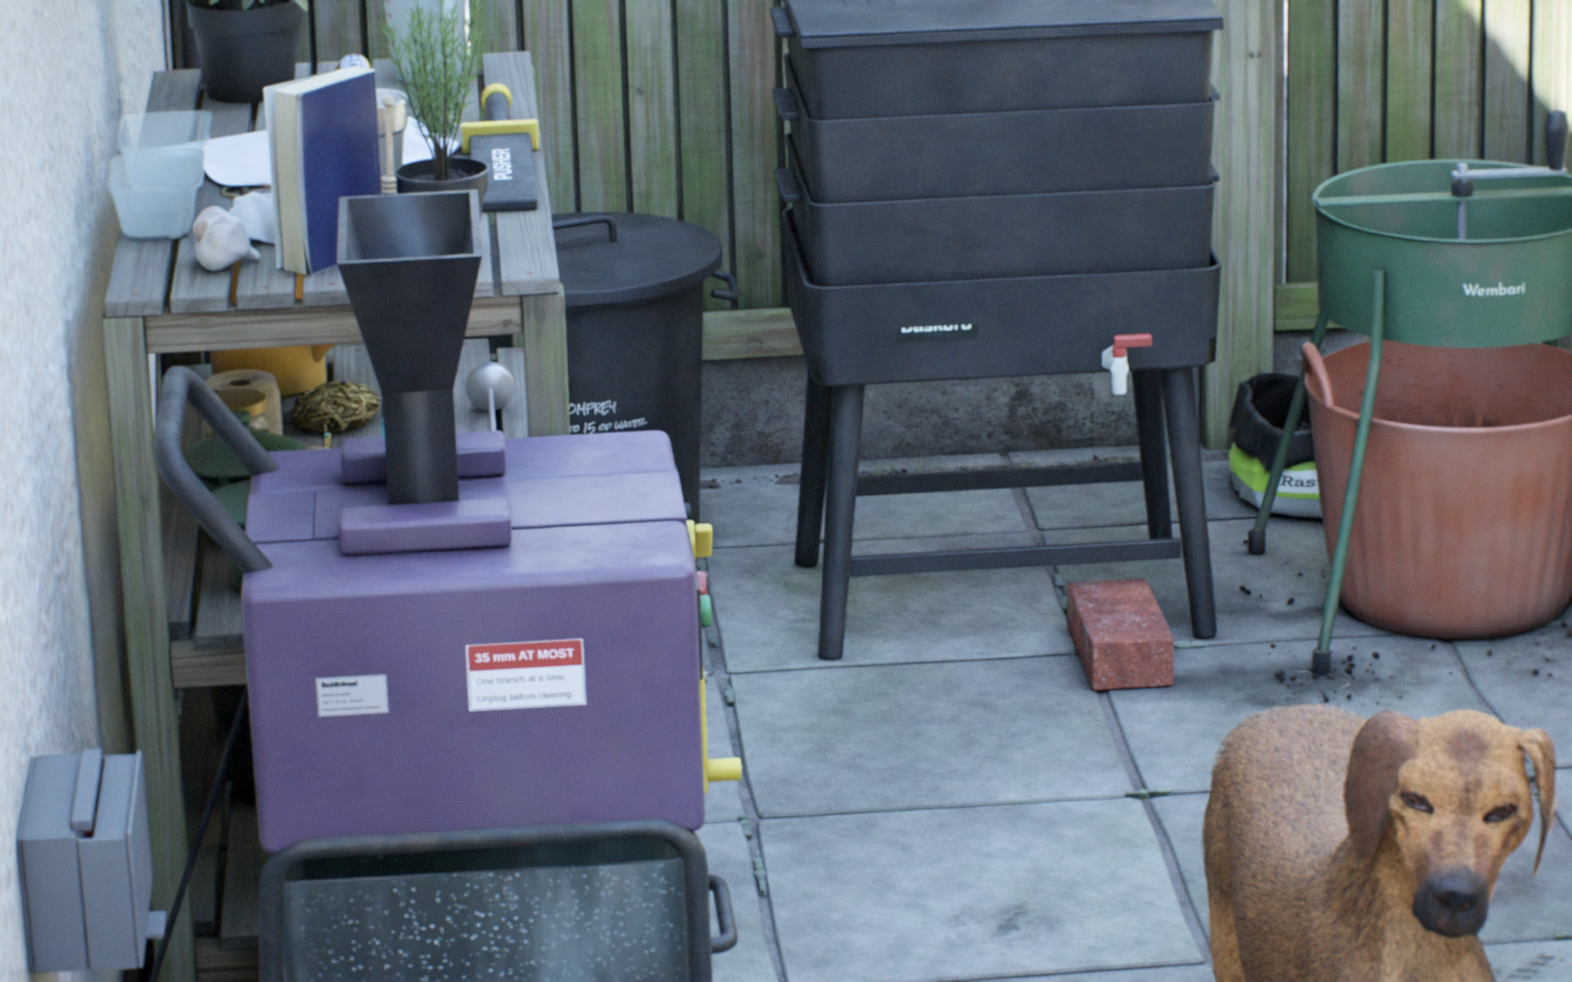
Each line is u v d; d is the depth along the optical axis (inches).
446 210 155.57
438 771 150.33
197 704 195.20
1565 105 240.39
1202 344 215.97
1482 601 218.34
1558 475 216.71
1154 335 215.53
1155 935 188.59
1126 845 197.54
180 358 200.40
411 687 149.25
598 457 159.67
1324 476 221.03
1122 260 214.53
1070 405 248.56
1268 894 147.85
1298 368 249.03
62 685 155.20
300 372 195.24
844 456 216.96
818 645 219.98
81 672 163.06
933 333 214.46
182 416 152.41
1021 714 212.57
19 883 136.83
